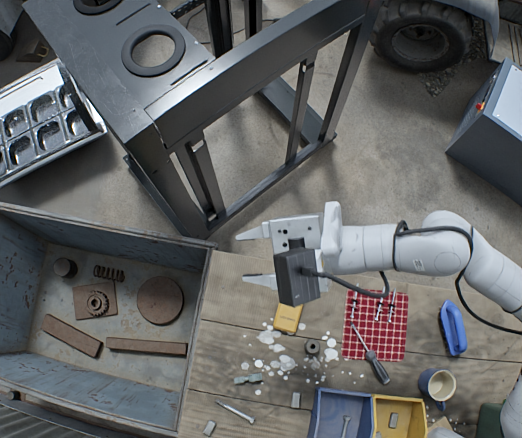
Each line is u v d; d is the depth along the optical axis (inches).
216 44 70.91
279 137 87.02
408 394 43.14
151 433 72.78
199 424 42.42
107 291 74.76
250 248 81.43
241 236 27.32
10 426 57.80
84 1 43.98
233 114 88.29
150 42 93.11
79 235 65.09
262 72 40.99
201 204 68.99
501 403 42.00
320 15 38.65
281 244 25.94
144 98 35.46
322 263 23.50
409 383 43.45
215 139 86.88
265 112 88.42
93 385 62.53
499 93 69.59
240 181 84.67
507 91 69.77
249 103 88.94
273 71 42.40
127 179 84.78
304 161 85.75
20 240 68.13
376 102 89.25
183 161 51.09
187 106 36.75
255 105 88.83
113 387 64.32
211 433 42.19
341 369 43.92
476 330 44.74
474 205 83.68
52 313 74.08
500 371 43.51
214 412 42.76
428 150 86.59
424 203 83.72
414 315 45.26
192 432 42.19
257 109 88.59
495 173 80.58
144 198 83.80
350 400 42.91
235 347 44.51
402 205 83.59
